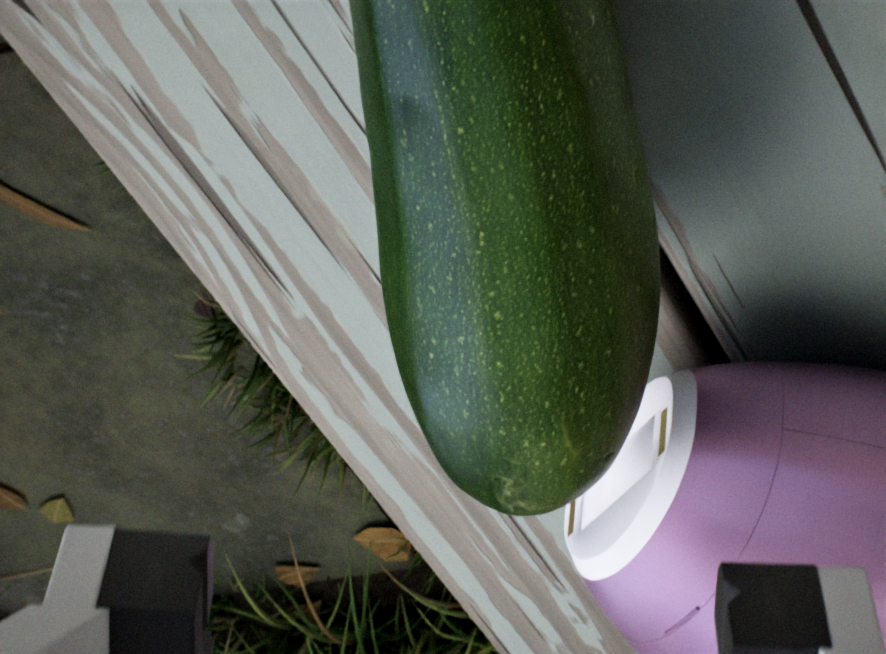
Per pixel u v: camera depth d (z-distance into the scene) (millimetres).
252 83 512
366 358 578
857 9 473
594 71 442
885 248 524
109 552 261
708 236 529
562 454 487
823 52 483
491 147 439
